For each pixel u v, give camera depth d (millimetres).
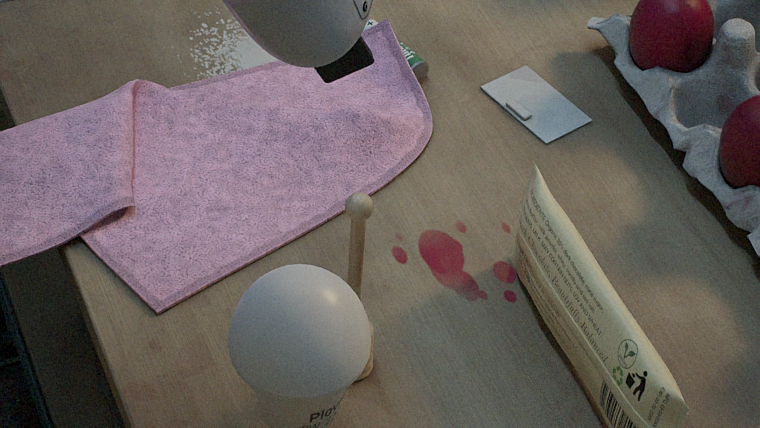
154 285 912
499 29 1066
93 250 927
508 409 868
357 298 785
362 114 977
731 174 941
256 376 771
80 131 964
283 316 761
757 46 1051
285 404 782
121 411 873
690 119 1005
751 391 882
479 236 948
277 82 1022
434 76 1035
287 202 956
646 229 956
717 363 893
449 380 879
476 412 866
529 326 905
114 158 949
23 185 947
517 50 1054
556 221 872
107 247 928
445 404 869
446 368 884
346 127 977
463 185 974
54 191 943
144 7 1068
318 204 956
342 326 767
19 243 925
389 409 865
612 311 834
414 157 983
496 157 990
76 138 961
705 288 928
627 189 976
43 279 1462
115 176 942
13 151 964
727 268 938
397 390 874
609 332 835
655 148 1000
